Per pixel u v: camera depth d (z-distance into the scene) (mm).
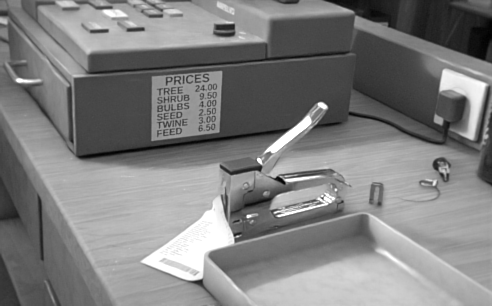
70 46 950
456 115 1024
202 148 984
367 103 1210
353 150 1011
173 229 770
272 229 781
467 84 1021
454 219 833
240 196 736
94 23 988
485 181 934
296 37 1009
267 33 990
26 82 1003
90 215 789
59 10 1073
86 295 827
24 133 995
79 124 904
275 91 1022
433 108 1102
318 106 765
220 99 984
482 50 4471
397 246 724
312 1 1093
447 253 760
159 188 861
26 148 950
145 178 884
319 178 793
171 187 865
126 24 996
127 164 920
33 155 929
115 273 686
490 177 920
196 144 996
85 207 805
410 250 709
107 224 772
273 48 999
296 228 716
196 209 816
